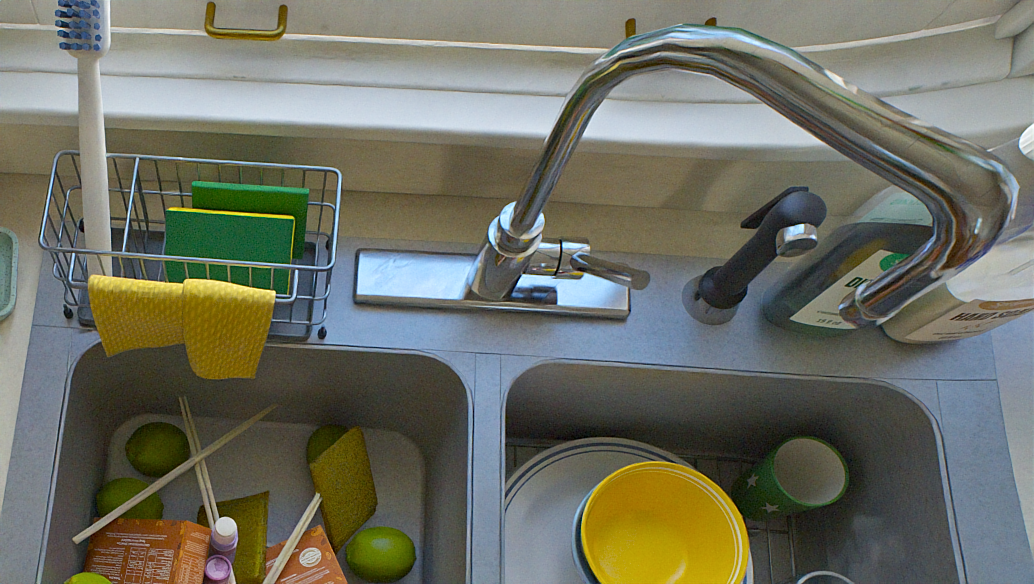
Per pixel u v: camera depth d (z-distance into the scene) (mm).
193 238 713
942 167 415
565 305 745
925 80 672
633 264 767
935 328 706
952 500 700
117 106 702
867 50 682
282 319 763
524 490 857
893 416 748
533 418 870
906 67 676
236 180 800
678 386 769
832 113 427
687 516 801
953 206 419
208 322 661
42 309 777
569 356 745
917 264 447
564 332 752
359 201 799
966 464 707
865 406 761
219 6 687
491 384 741
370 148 742
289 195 700
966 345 735
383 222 792
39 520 723
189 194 728
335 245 658
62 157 790
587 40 687
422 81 693
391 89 696
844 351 738
